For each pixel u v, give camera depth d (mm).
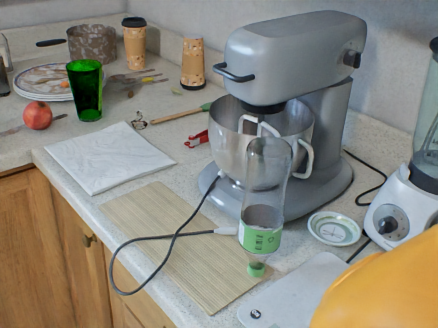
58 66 1442
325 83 845
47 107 1124
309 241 836
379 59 1000
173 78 1480
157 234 830
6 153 1046
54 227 1268
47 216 1236
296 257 799
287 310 677
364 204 932
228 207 868
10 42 1527
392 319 169
